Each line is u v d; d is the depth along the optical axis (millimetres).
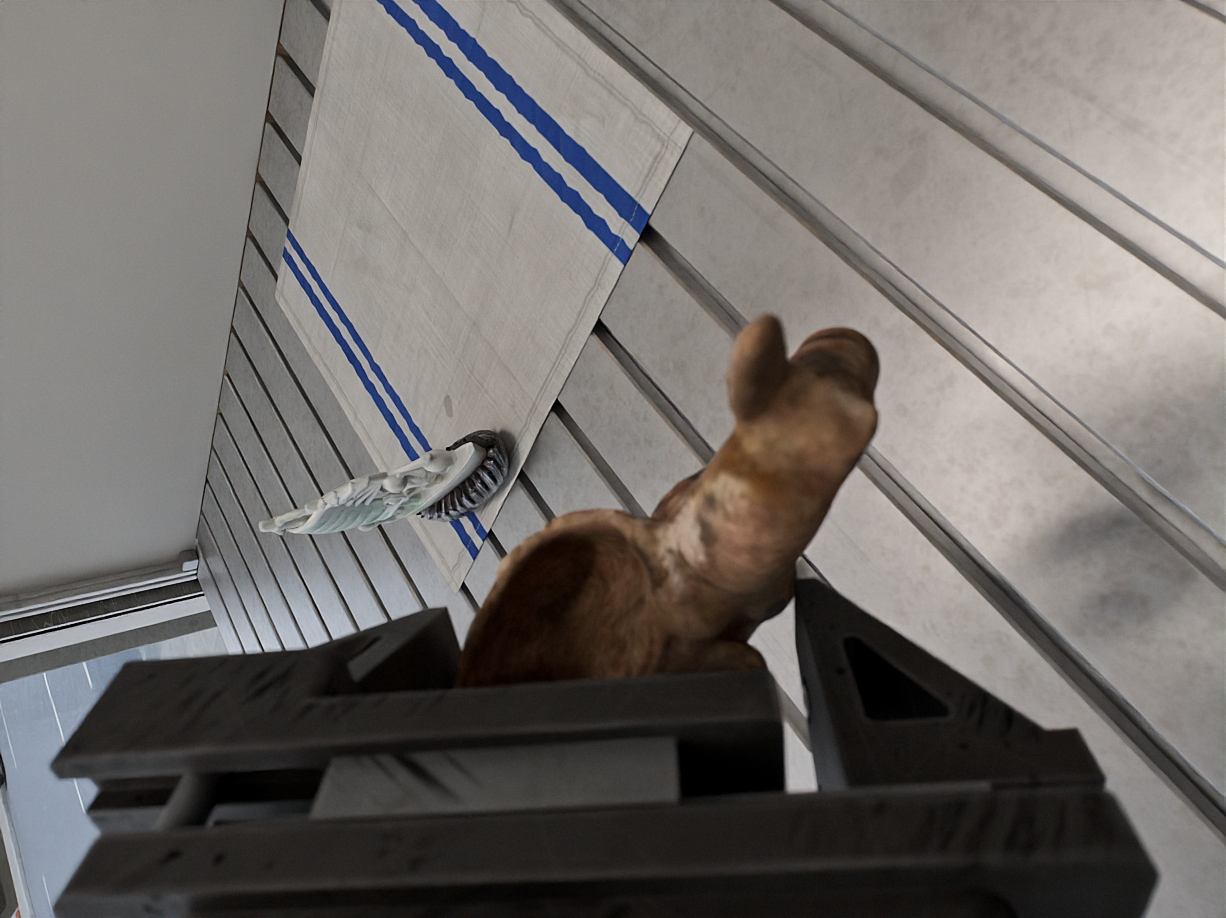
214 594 954
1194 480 227
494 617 149
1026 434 258
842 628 129
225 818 99
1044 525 258
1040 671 266
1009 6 244
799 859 71
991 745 106
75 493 821
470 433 473
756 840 73
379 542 611
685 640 138
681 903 73
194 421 840
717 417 351
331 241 594
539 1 393
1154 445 233
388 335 552
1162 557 235
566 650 160
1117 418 239
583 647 156
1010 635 271
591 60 373
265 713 96
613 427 401
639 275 372
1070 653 269
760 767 89
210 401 832
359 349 587
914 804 74
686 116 343
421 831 79
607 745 88
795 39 297
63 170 594
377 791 87
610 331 394
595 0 367
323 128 577
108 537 892
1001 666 275
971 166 258
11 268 624
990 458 268
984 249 259
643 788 82
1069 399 247
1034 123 243
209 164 651
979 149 256
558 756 87
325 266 608
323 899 76
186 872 79
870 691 130
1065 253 242
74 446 778
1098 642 251
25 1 509
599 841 75
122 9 541
